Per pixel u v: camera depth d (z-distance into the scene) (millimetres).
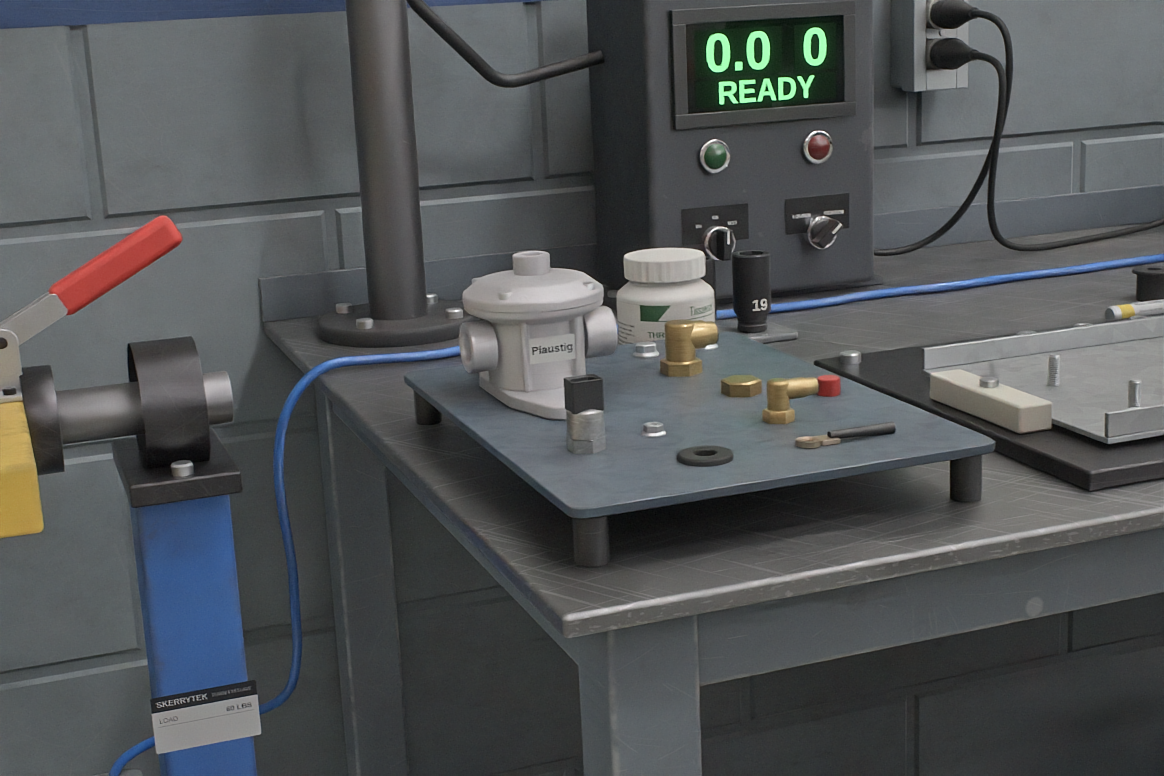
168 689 1103
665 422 977
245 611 1561
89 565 1500
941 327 1352
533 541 884
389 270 1403
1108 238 1729
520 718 1687
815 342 1320
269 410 1528
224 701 1118
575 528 841
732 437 939
